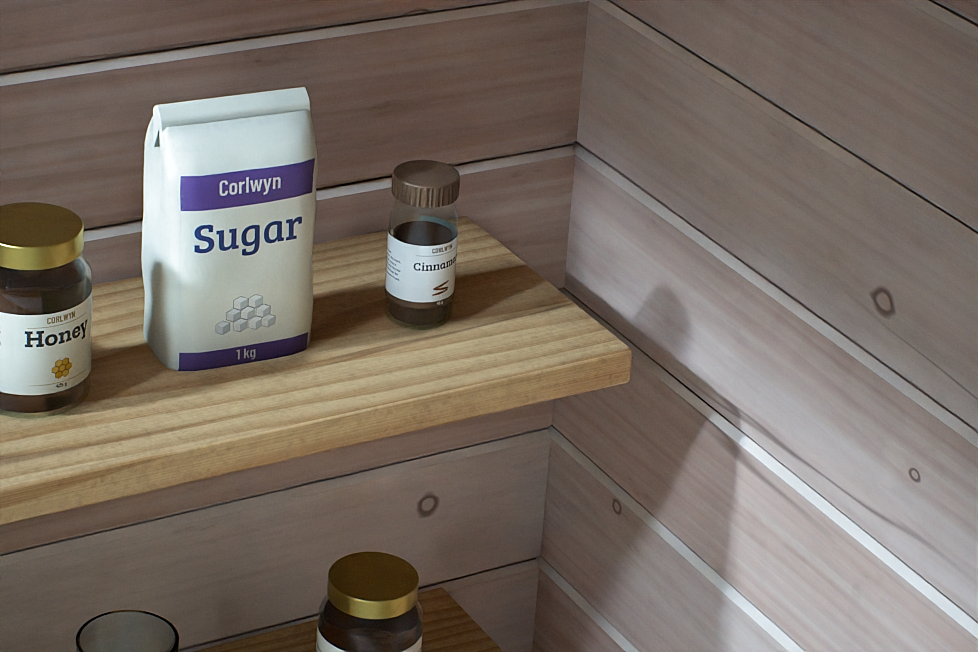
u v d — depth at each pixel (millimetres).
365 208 1798
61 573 1803
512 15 1789
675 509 1840
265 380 1606
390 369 1629
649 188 1792
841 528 1662
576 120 1859
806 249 1640
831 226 1612
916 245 1540
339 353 1643
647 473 1865
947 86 1487
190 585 1867
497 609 2035
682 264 1773
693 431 1800
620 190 1826
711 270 1742
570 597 2002
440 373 1628
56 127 1645
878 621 1645
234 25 1679
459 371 1632
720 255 1732
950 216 1515
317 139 1752
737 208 1701
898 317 1568
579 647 2004
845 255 1605
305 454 1574
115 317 1668
